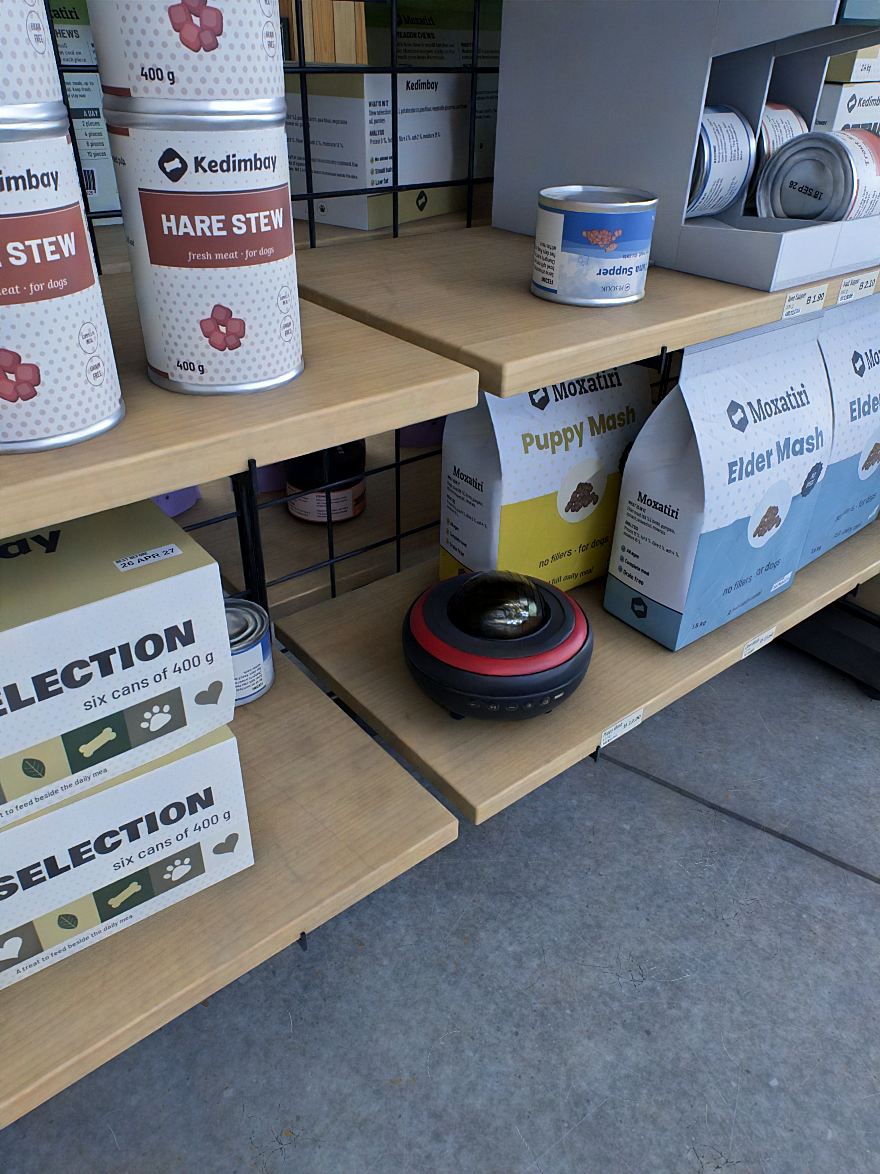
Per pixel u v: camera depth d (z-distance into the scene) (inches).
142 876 19.82
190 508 38.29
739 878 32.79
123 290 20.90
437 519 37.94
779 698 41.88
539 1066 26.64
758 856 33.70
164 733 18.69
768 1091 26.20
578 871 32.87
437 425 44.29
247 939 20.14
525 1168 24.27
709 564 28.30
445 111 29.19
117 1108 25.39
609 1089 26.12
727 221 25.27
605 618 31.68
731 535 28.32
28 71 10.95
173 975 19.35
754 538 29.10
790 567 32.35
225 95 12.75
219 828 20.59
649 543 28.86
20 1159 24.24
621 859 33.40
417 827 23.09
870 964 29.89
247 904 20.95
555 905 31.56
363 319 20.15
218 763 19.61
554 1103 25.74
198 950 19.88
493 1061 26.74
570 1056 26.92
